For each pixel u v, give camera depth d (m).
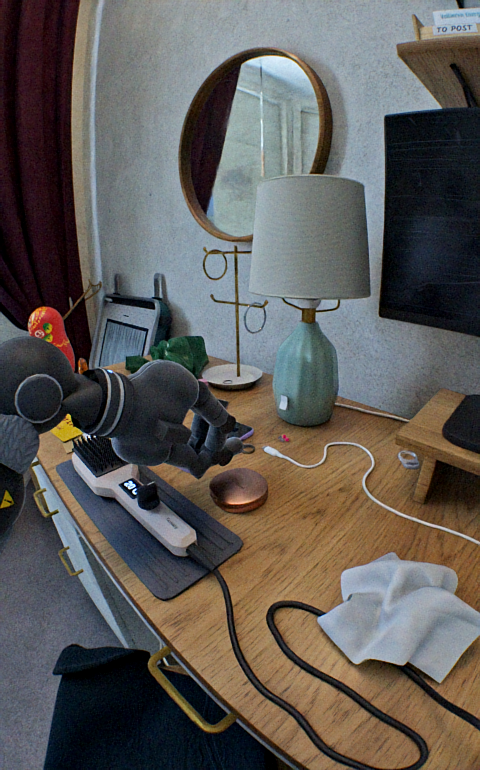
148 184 1.017
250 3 0.526
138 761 0.286
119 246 1.266
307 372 0.538
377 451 0.504
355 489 0.424
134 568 0.309
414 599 0.214
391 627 0.210
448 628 0.201
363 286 0.468
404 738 0.151
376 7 0.370
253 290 0.507
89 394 0.247
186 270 0.997
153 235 1.073
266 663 0.223
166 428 0.295
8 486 0.214
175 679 0.420
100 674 0.403
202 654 0.231
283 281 0.457
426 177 0.353
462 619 0.198
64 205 1.209
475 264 0.347
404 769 0.126
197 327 1.036
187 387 0.323
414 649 0.188
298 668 0.218
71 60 0.987
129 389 0.288
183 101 0.791
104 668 0.417
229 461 0.444
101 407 0.267
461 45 0.212
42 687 0.677
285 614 0.266
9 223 1.073
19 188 1.148
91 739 0.302
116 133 1.077
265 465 0.482
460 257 0.358
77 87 1.170
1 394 0.201
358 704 0.184
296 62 0.507
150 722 0.346
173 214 0.967
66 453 0.507
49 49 0.929
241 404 0.673
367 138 0.510
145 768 0.276
